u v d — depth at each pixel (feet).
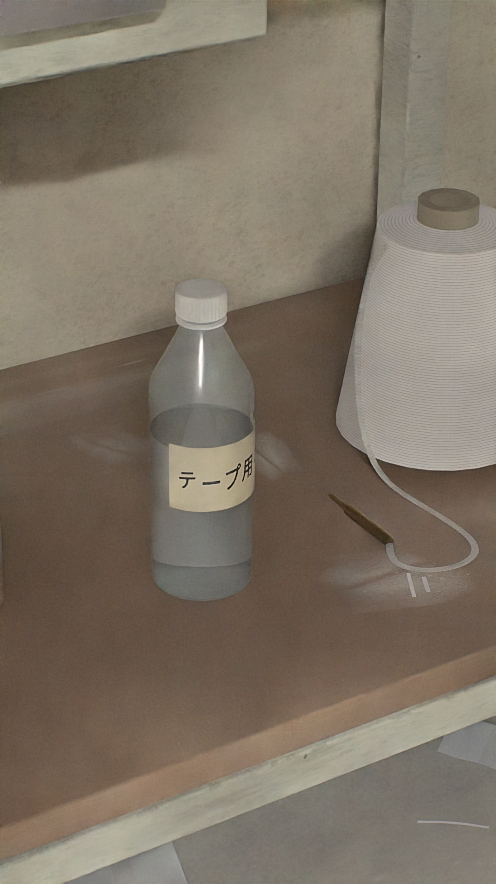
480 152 6.102
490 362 4.768
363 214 5.964
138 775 3.886
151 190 5.534
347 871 4.439
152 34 3.167
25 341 5.524
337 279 6.016
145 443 5.014
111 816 3.884
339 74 5.704
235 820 4.584
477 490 4.831
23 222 5.362
